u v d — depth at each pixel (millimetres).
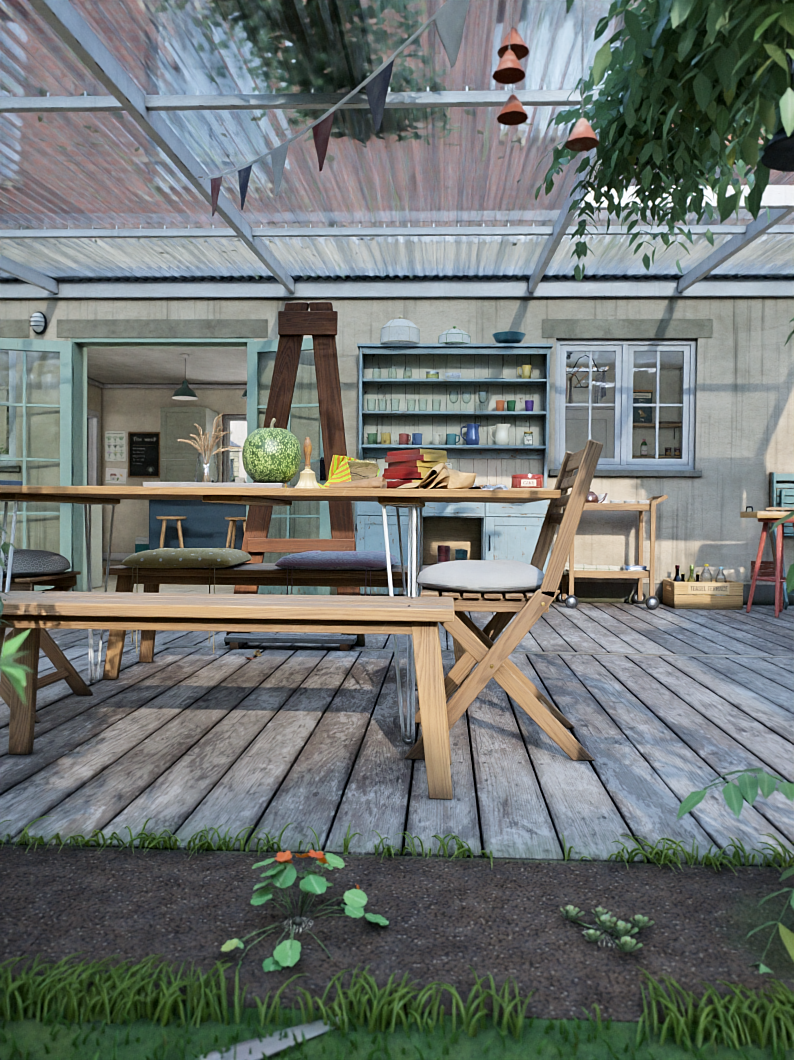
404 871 1577
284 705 2932
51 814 1851
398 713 2830
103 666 3644
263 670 3591
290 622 2028
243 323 6691
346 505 4257
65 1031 1082
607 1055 1045
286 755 2322
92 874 1549
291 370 4256
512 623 2276
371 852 1666
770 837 1759
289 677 3442
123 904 1432
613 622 5365
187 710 2845
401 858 1637
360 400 6462
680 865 1617
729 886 1526
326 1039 1071
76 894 1467
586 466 2258
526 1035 1084
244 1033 1082
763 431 6524
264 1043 1054
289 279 6402
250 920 1380
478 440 6470
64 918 1381
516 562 2465
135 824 1797
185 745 2414
